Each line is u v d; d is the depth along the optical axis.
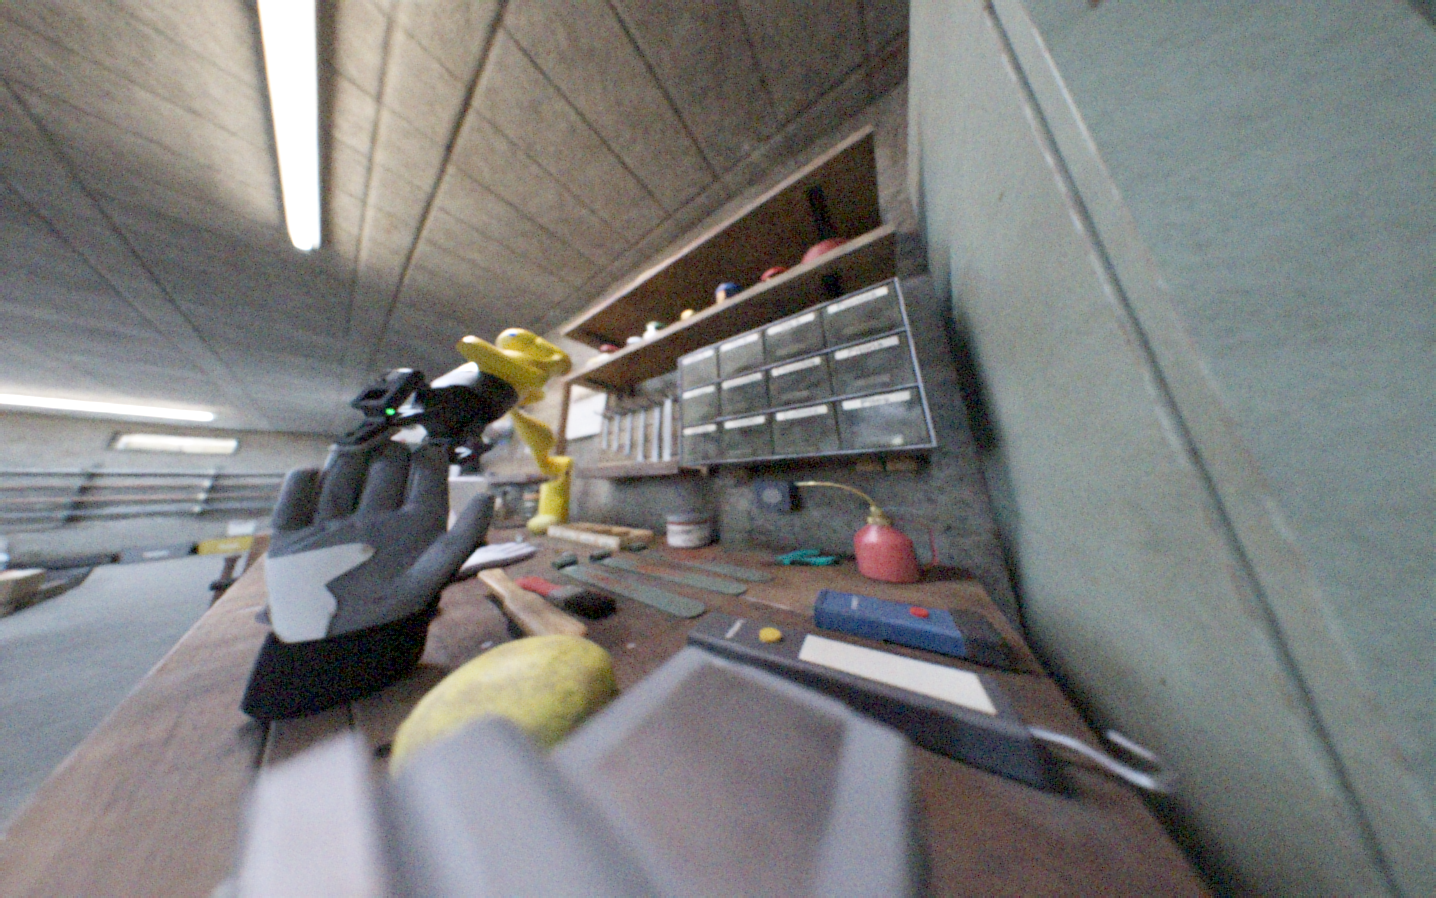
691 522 0.589
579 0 0.506
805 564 0.443
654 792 0.060
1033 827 0.108
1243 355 0.106
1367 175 0.098
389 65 0.579
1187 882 0.093
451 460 0.279
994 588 0.406
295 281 1.168
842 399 0.396
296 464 4.285
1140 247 0.125
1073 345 0.174
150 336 1.549
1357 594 0.087
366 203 0.857
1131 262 0.131
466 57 0.570
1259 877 0.123
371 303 1.316
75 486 3.011
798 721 0.077
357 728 0.160
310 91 0.592
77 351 1.692
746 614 0.286
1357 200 0.098
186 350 1.709
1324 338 0.097
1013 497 0.321
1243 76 0.117
